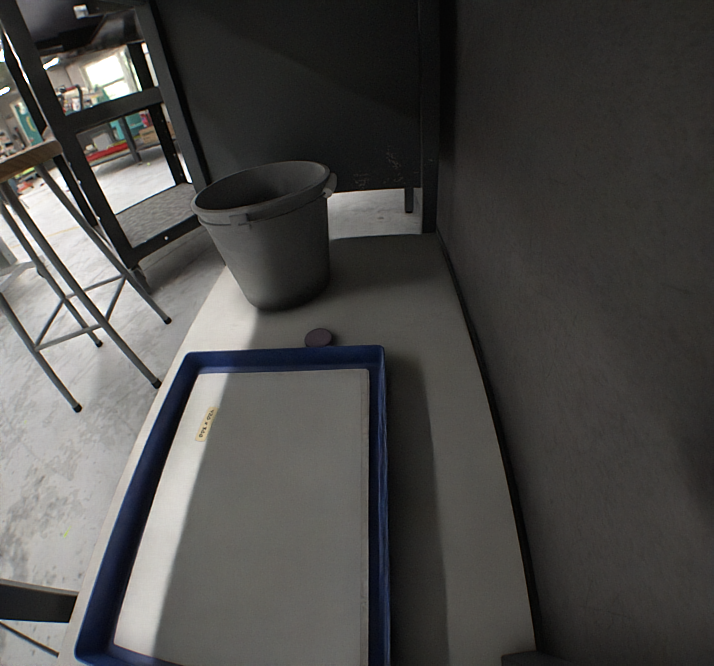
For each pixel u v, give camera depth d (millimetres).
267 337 599
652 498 167
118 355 869
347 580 294
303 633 255
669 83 126
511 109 357
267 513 355
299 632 256
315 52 543
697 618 108
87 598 277
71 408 729
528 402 400
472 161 564
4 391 797
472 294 669
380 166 731
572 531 266
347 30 510
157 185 2402
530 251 372
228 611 272
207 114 631
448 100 667
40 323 1071
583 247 257
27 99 816
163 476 394
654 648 131
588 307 258
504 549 307
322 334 562
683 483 142
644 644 140
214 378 519
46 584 405
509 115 367
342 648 242
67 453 625
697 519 127
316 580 296
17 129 8172
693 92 112
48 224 2334
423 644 248
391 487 380
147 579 292
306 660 235
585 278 259
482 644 239
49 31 703
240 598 282
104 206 819
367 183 765
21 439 656
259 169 639
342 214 1383
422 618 267
